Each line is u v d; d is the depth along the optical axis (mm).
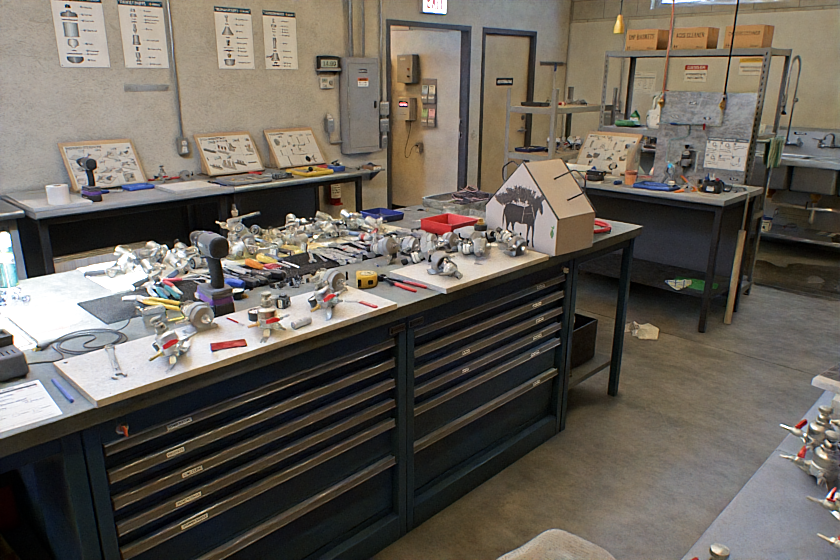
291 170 4871
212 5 4643
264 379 1793
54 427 1390
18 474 2120
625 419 3233
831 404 1592
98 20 4140
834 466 1314
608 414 3279
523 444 2888
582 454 2933
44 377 1581
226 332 1810
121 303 2073
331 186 5653
